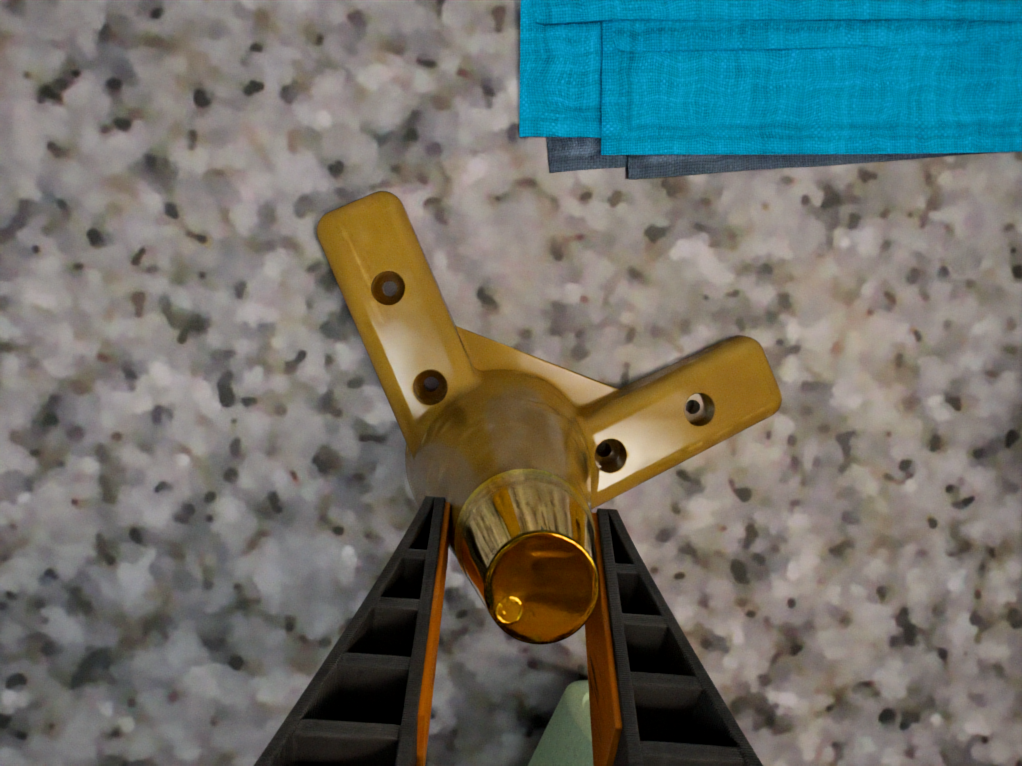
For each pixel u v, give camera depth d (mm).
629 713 120
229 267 222
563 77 221
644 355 232
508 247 227
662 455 220
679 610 239
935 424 240
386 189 223
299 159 221
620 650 130
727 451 237
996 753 250
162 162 219
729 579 240
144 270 221
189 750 232
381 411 228
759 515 239
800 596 242
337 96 220
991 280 238
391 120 222
